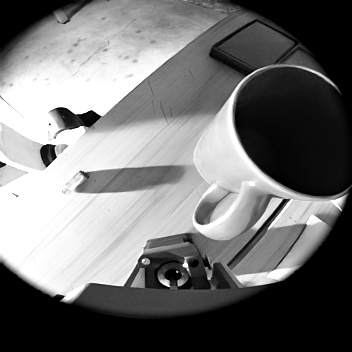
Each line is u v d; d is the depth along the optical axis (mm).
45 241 154
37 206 164
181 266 110
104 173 167
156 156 168
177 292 64
